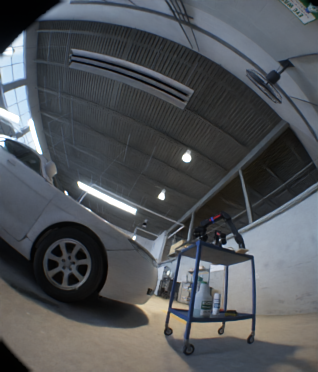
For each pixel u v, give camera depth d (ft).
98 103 14.481
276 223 9.096
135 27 6.358
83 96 13.445
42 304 1.263
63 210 3.116
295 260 6.319
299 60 1.868
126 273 3.352
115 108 14.994
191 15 2.508
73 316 1.607
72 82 11.463
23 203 2.357
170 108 14.972
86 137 19.379
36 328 0.610
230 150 18.181
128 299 3.087
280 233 8.367
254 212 28.030
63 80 10.881
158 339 2.061
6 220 1.826
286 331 2.267
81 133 18.765
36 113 13.612
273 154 16.947
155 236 44.475
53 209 2.939
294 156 16.216
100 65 4.065
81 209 3.524
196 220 31.548
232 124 15.297
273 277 7.145
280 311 5.266
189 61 10.163
